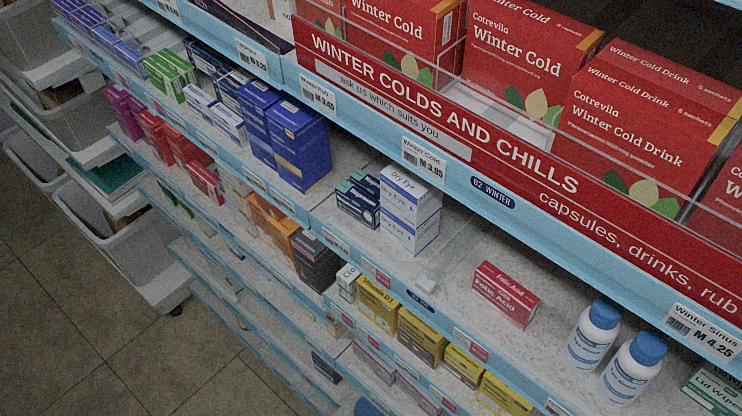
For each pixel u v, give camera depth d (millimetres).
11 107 1854
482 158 495
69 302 2060
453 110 484
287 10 644
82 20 1063
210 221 1222
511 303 683
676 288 430
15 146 1987
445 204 830
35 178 1902
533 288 741
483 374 864
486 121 466
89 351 1941
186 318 2008
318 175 845
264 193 894
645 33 549
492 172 497
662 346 559
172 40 1089
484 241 788
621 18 565
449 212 821
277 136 790
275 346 1542
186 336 1965
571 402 647
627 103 370
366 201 781
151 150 1325
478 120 470
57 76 1247
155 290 1929
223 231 1205
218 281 1674
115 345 1952
